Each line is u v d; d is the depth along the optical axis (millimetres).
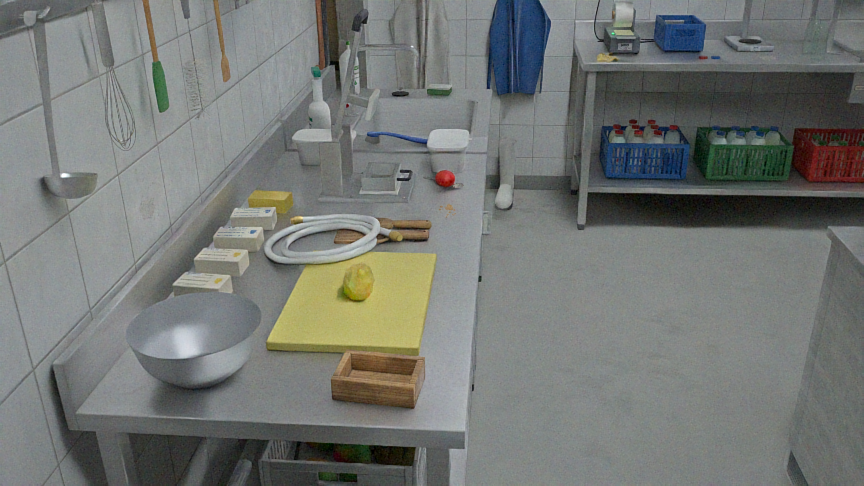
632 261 3924
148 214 1752
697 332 3312
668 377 3021
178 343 1540
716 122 4569
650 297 3590
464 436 1331
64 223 1415
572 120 4643
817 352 2233
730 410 2831
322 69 3265
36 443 1346
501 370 3081
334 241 2006
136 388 1452
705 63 3818
